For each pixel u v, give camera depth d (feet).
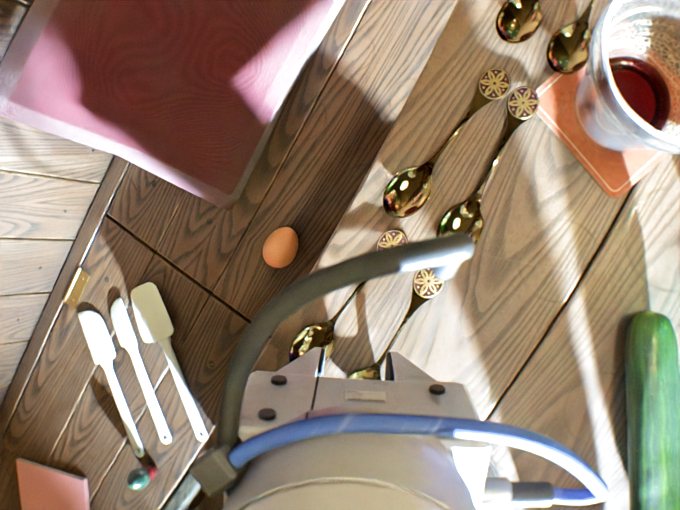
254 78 2.236
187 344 2.687
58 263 3.042
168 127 2.240
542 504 0.486
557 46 1.138
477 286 1.221
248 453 0.463
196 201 2.689
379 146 2.295
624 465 1.030
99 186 2.975
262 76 2.246
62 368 3.056
